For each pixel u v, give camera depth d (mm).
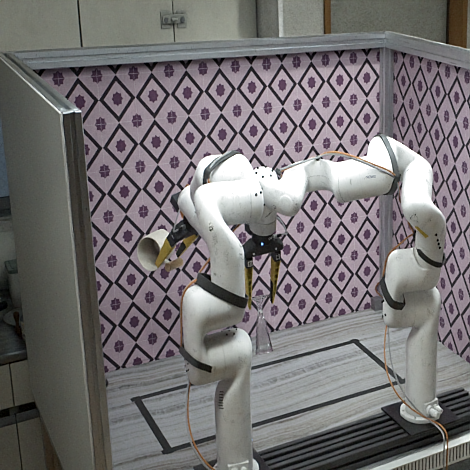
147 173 2886
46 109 1935
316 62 3129
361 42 3176
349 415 2746
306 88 3131
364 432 2565
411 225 2462
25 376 2917
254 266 3179
